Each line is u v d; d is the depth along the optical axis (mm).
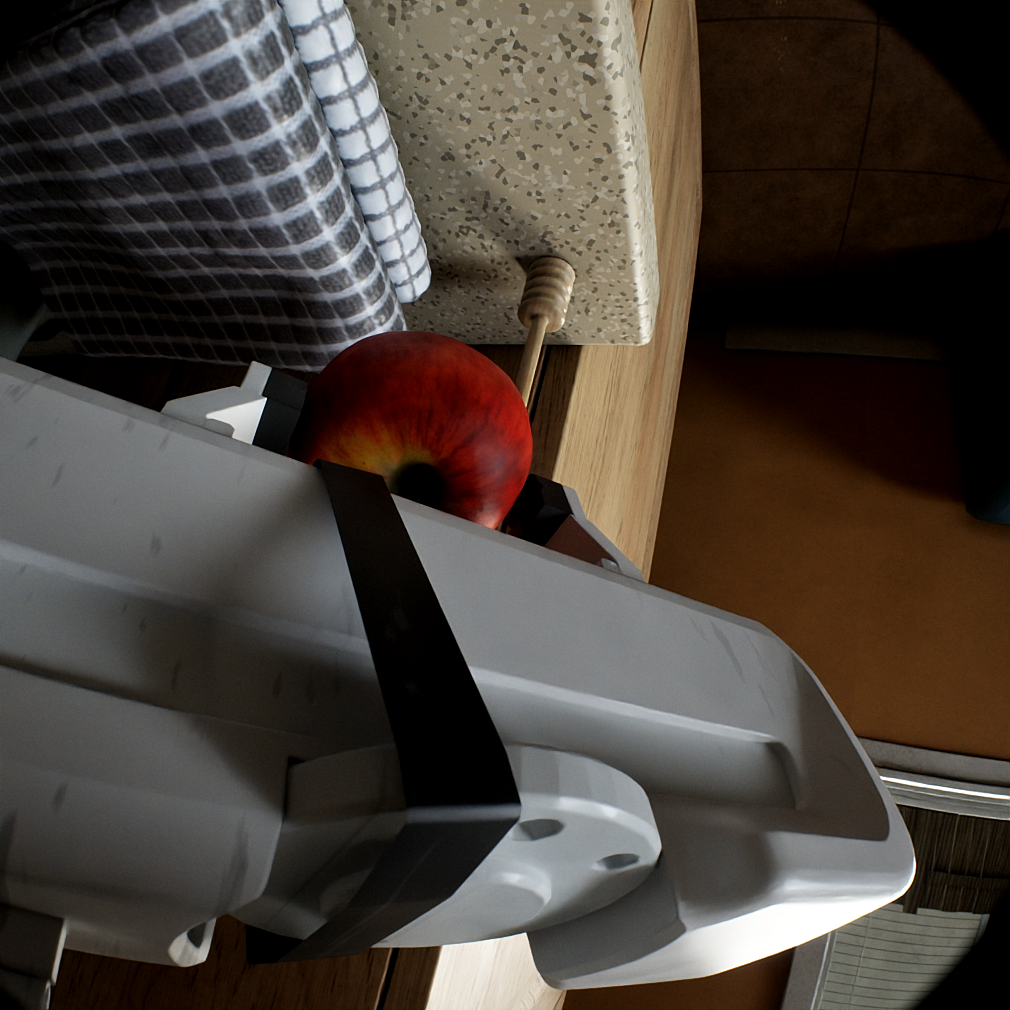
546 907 84
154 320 229
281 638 77
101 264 212
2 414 76
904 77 777
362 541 85
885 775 986
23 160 158
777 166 1028
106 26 107
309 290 191
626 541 555
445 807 51
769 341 1408
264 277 191
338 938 67
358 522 90
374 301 199
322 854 62
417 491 147
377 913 61
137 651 65
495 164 202
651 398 600
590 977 89
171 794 53
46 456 75
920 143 877
